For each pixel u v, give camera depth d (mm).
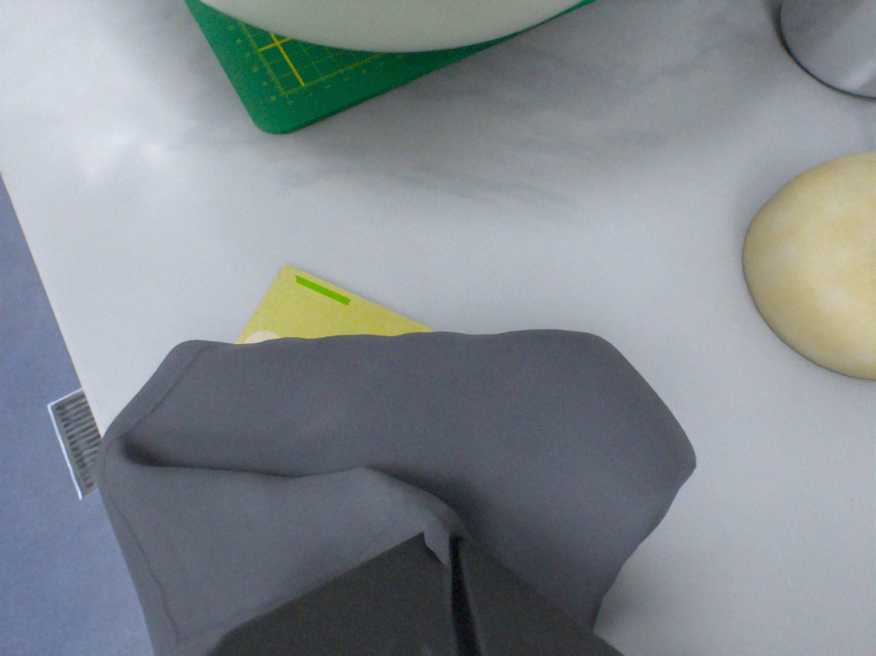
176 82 204
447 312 178
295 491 132
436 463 149
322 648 55
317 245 184
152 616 144
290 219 186
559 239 189
